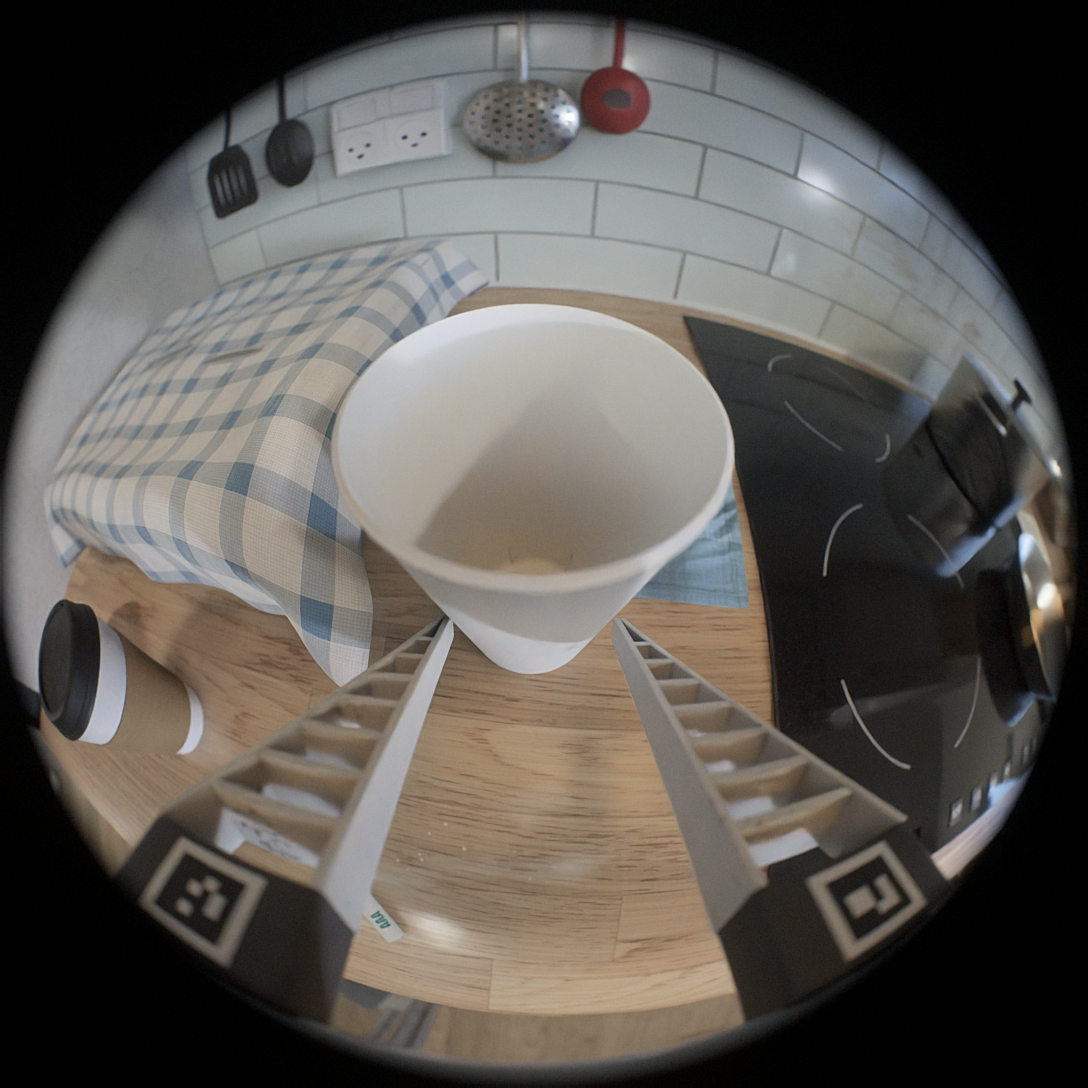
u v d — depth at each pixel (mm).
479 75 163
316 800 61
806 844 52
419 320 203
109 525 115
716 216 284
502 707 182
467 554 182
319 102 156
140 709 106
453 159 255
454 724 177
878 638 191
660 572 218
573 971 111
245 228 280
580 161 255
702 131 198
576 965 113
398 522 112
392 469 111
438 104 182
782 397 303
